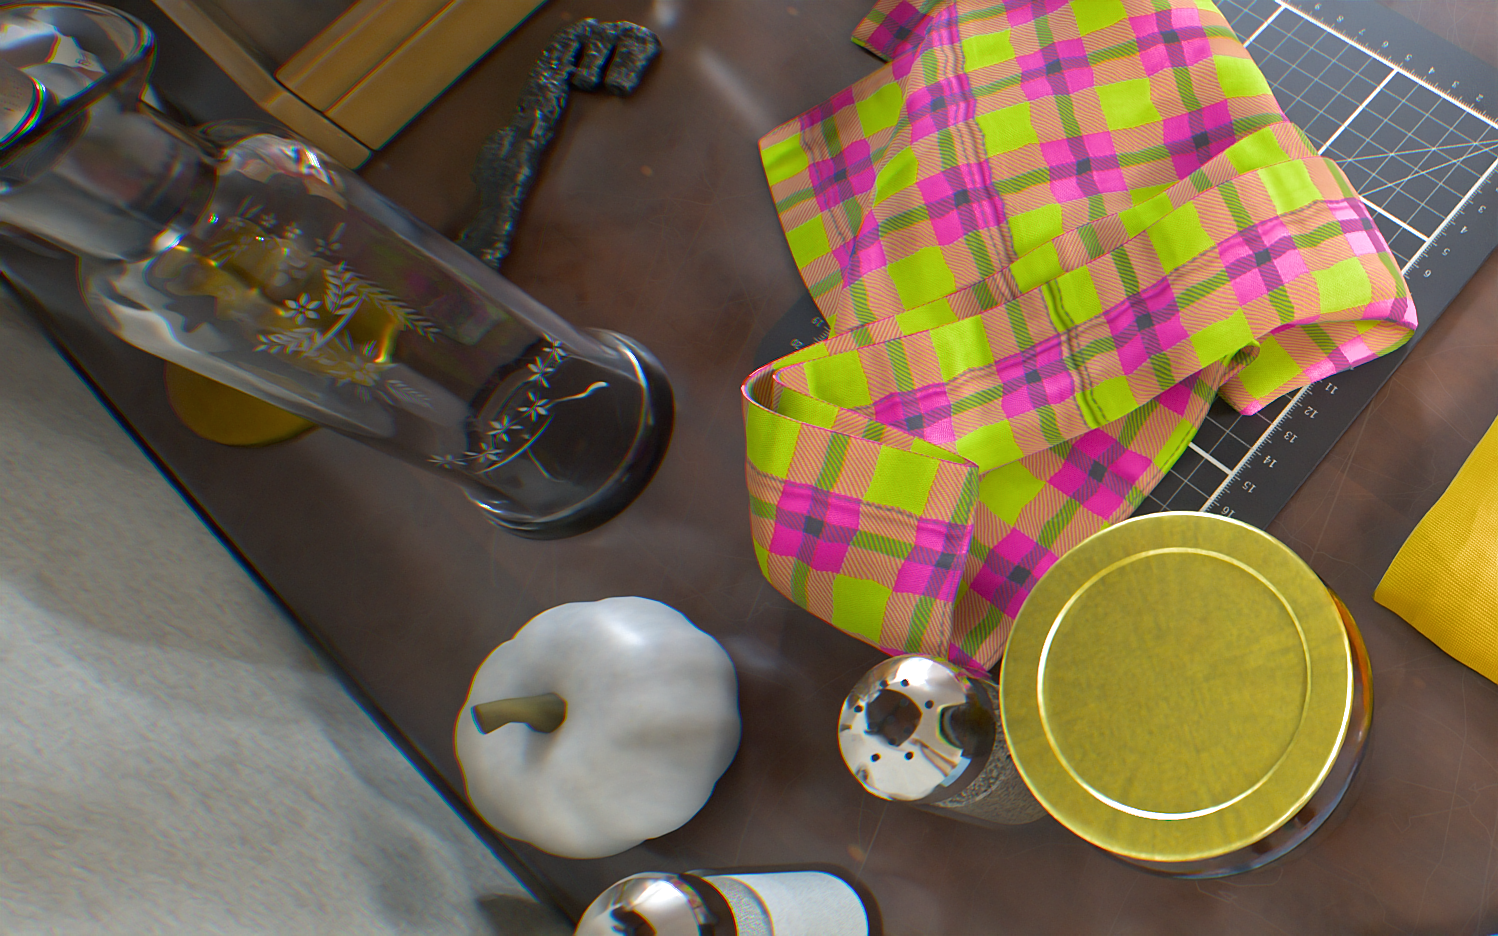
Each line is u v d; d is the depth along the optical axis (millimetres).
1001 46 381
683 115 405
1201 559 229
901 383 348
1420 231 376
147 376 379
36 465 316
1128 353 337
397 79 395
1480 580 329
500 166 390
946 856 321
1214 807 215
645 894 239
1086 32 379
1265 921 314
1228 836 213
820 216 384
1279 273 335
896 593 324
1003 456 339
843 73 408
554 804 280
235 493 363
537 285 384
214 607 326
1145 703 221
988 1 393
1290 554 229
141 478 358
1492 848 318
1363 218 358
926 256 355
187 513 362
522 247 390
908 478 329
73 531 302
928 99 371
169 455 369
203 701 282
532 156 396
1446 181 382
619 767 284
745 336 375
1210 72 375
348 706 336
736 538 353
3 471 300
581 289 383
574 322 379
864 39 409
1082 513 346
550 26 422
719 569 350
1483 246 374
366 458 366
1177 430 350
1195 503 349
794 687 337
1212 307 332
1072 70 374
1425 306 367
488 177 389
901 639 322
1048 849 321
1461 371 363
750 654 341
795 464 320
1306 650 224
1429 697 332
